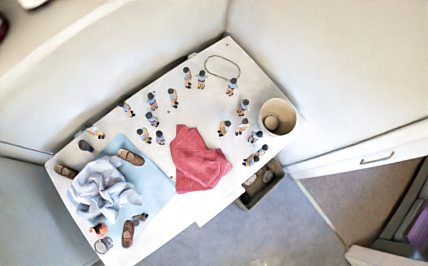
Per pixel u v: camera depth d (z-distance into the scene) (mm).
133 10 671
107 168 828
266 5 827
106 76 865
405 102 556
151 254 1537
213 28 1124
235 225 1658
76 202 818
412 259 1021
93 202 785
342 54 678
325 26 665
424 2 354
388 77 568
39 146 869
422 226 1303
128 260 783
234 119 983
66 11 249
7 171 677
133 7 660
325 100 894
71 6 252
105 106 1044
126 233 808
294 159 1473
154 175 885
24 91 588
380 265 1209
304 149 1286
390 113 631
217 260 1571
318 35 716
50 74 627
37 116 723
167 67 1160
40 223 690
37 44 232
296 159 1448
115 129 922
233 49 1079
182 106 977
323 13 637
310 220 1712
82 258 788
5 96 536
